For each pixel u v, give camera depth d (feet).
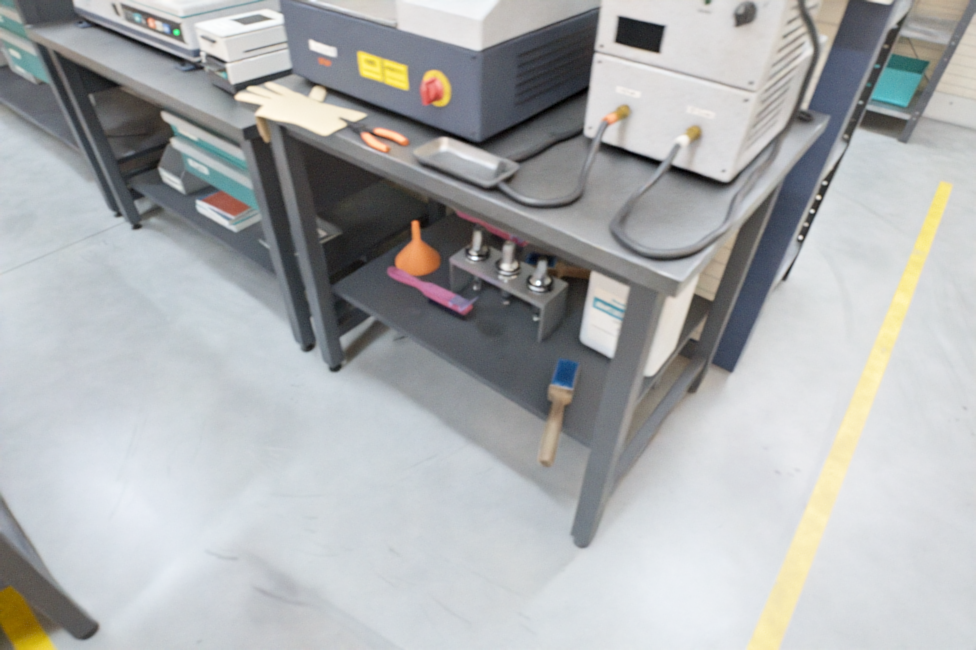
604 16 2.848
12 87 8.954
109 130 7.842
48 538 4.186
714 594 4.004
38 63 6.468
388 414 5.125
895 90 9.592
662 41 2.733
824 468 4.797
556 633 3.792
